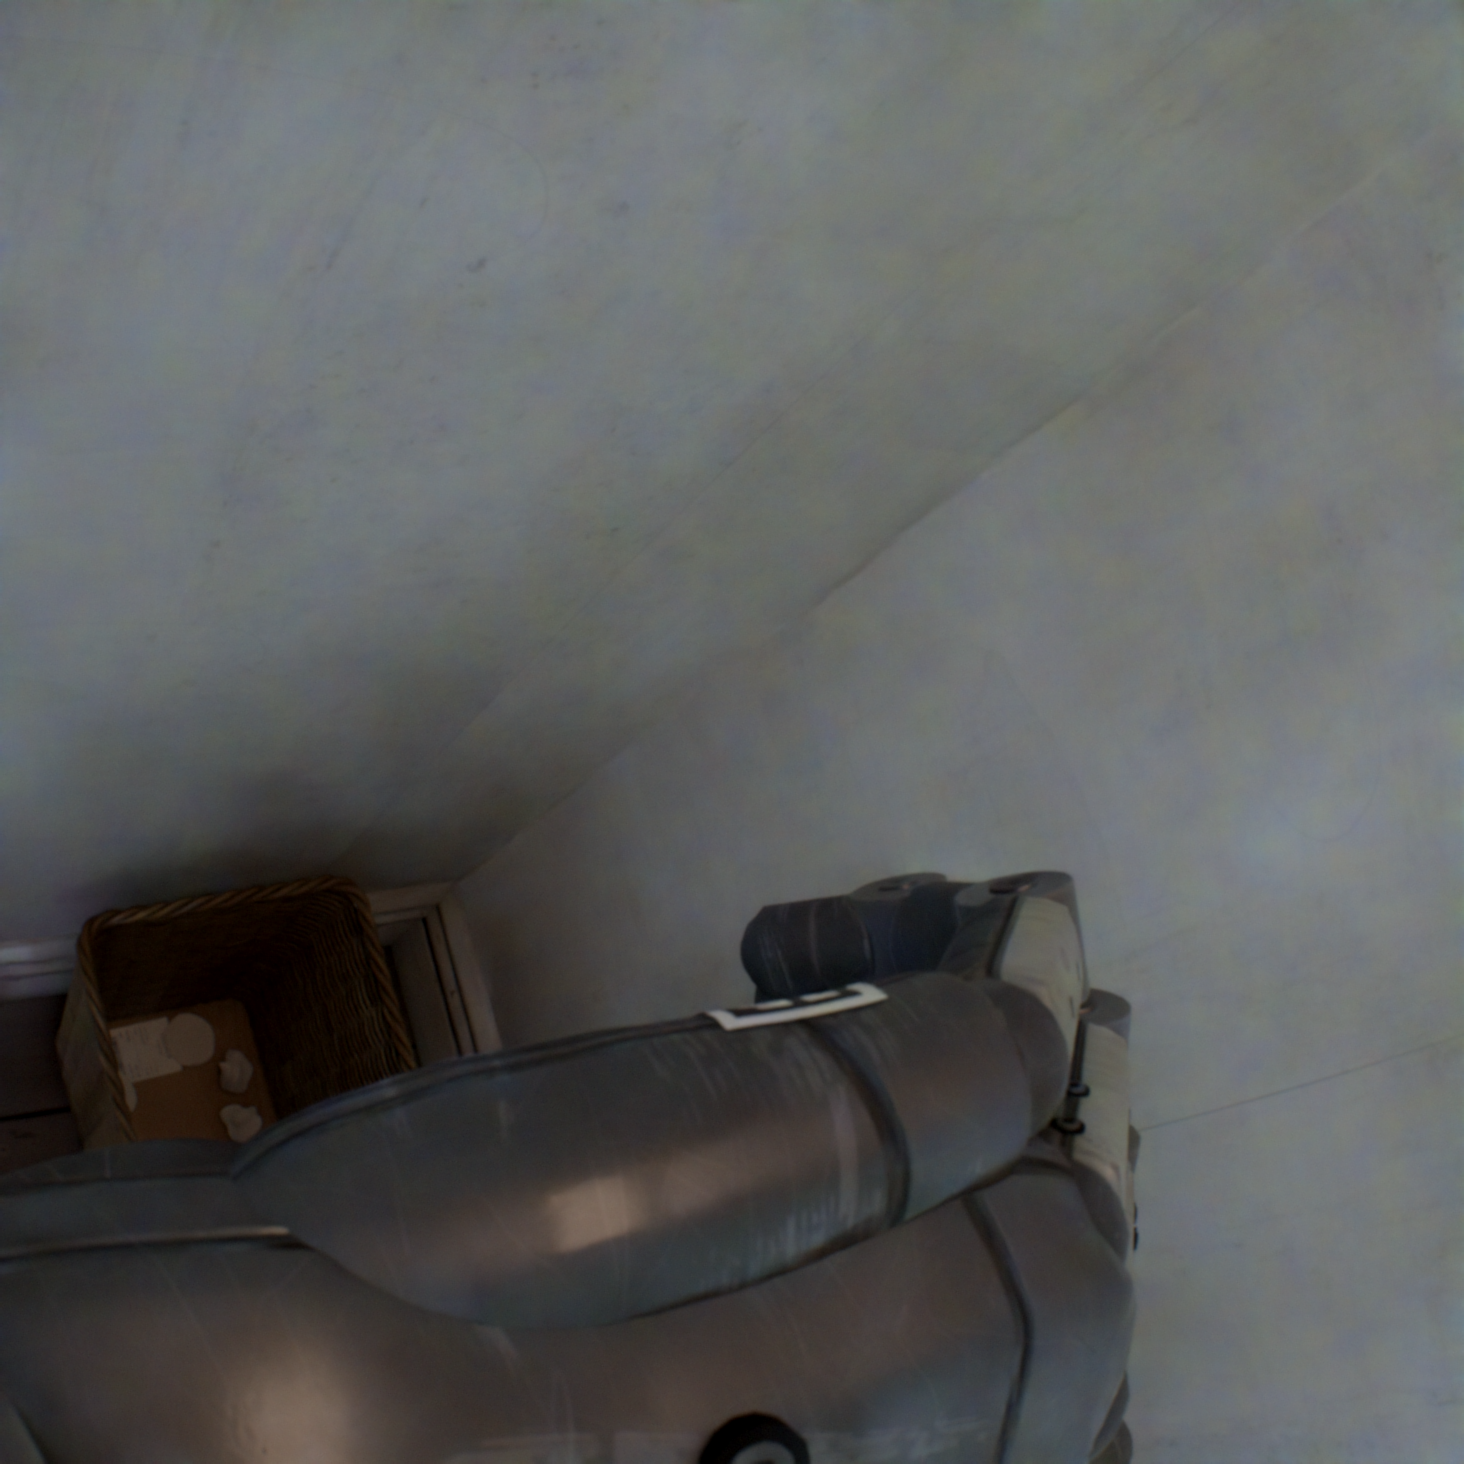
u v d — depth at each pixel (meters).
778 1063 0.092
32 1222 0.072
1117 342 0.614
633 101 0.368
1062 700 0.696
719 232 0.448
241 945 1.095
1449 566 0.506
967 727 0.754
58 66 0.274
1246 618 0.598
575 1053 0.092
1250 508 0.589
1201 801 0.628
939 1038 0.097
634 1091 0.088
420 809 1.030
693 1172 0.085
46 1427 0.061
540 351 0.488
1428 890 0.526
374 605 0.656
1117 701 0.666
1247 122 0.450
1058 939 0.122
